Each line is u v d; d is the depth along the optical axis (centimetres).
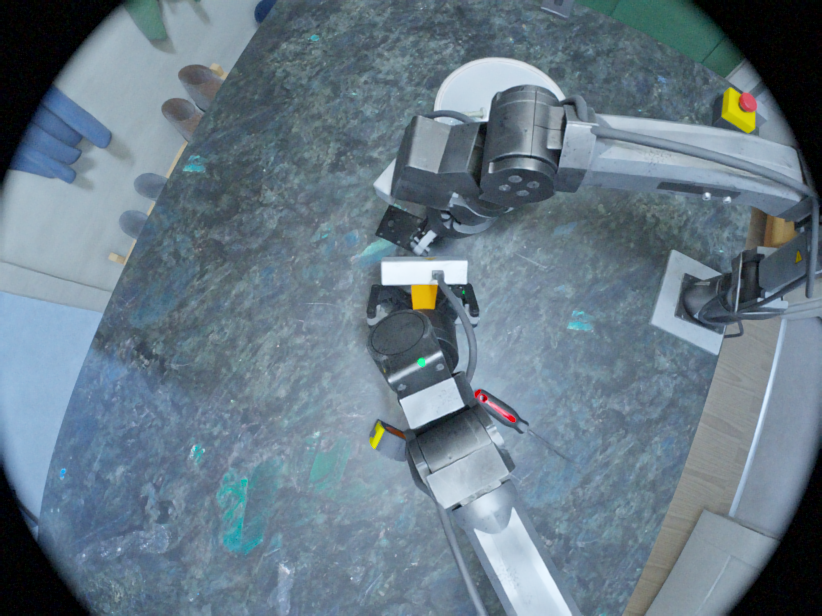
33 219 75.4
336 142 64.0
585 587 55.8
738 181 22.9
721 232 62.3
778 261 37.7
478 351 60.0
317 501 57.5
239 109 64.8
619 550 56.4
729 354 143.3
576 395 59.2
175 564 56.2
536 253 61.7
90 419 58.7
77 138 71.1
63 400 141.4
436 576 56.2
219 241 62.1
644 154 24.2
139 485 57.6
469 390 32.0
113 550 56.2
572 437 58.5
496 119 26.6
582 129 23.7
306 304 60.9
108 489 57.4
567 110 24.8
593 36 66.7
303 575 56.1
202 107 106.1
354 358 59.9
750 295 45.5
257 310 60.8
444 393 30.2
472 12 67.1
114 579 55.6
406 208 62.6
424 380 29.4
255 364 59.8
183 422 58.8
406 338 30.6
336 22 66.9
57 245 85.3
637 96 65.2
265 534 56.9
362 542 56.8
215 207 62.7
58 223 83.2
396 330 31.7
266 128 64.3
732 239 62.1
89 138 68.8
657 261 61.6
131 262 61.7
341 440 58.5
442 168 29.7
